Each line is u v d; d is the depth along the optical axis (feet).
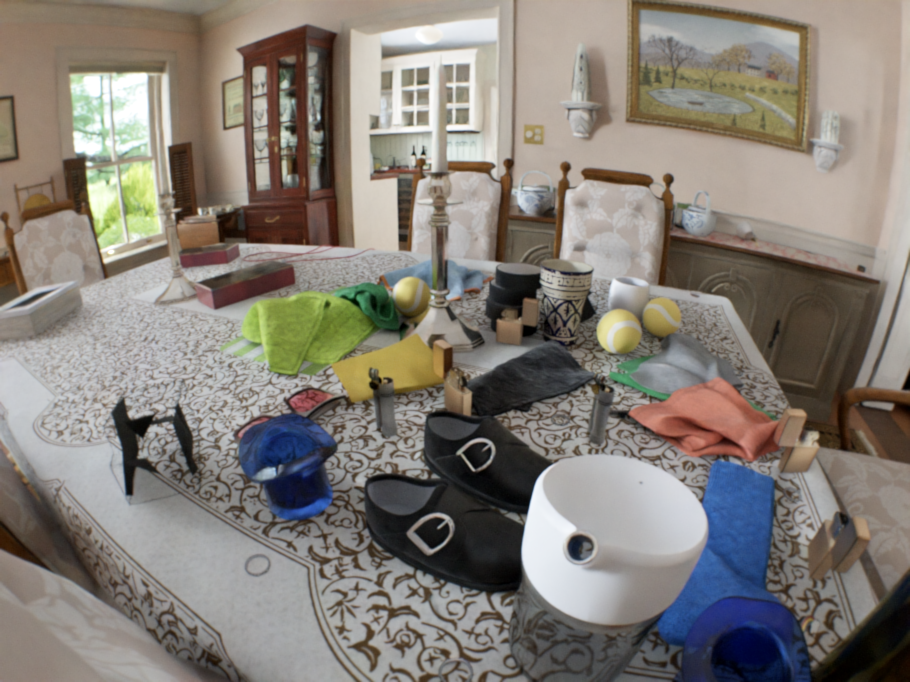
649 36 5.583
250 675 0.638
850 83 4.428
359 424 1.485
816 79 4.701
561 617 0.521
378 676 0.668
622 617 0.473
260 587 0.837
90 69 6.350
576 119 6.529
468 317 2.441
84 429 1.318
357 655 0.709
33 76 5.051
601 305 2.685
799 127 5.147
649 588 0.446
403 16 6.911
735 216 6.280
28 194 5.660
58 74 5.524
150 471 1.161
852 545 0.635
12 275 5.288
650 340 2.187
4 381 1.566
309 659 0.679
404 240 17.241
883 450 4.621
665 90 5.910
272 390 1.676
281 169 8.335
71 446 1.200
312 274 3.317
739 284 5.460
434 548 0.875
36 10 4.382
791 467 1.142
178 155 9.453
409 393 1.685
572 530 0.469
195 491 1.110
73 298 2.711
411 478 1.039
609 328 1.927
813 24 4.284
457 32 12.733
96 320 2.466
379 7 6.995
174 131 9.079
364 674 0.668
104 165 7.828
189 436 1.167
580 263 2.075
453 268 2.968
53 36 5.067
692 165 6.313
